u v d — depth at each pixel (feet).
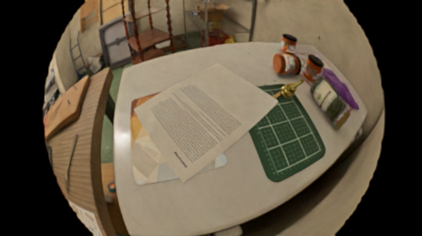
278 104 1.139
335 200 0.642
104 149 3.703
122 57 6.361
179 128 1.001
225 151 0.911
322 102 1.017
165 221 0.618
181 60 1.529
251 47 1.748
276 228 1.039
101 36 4.758
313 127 0.997
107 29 4.813
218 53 1.616
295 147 0.901
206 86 1.261
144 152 0.882
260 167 0.840
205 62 1.495
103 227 0.397
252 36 4.493
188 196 0.732
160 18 6.585
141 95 1.209
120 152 0.871
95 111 0.974
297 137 0.949
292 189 0.728
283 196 0.707
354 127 0.979
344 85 1.379
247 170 0.832
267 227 1.269
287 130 0.988
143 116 1.059
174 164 0.844
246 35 4.827
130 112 1.092
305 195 1.940
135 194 0.702
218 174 0.820
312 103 1.171
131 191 0.710
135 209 0.636
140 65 1.516
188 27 7.692
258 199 0.714
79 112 0.940
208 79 1.319
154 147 0.909
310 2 1.648
